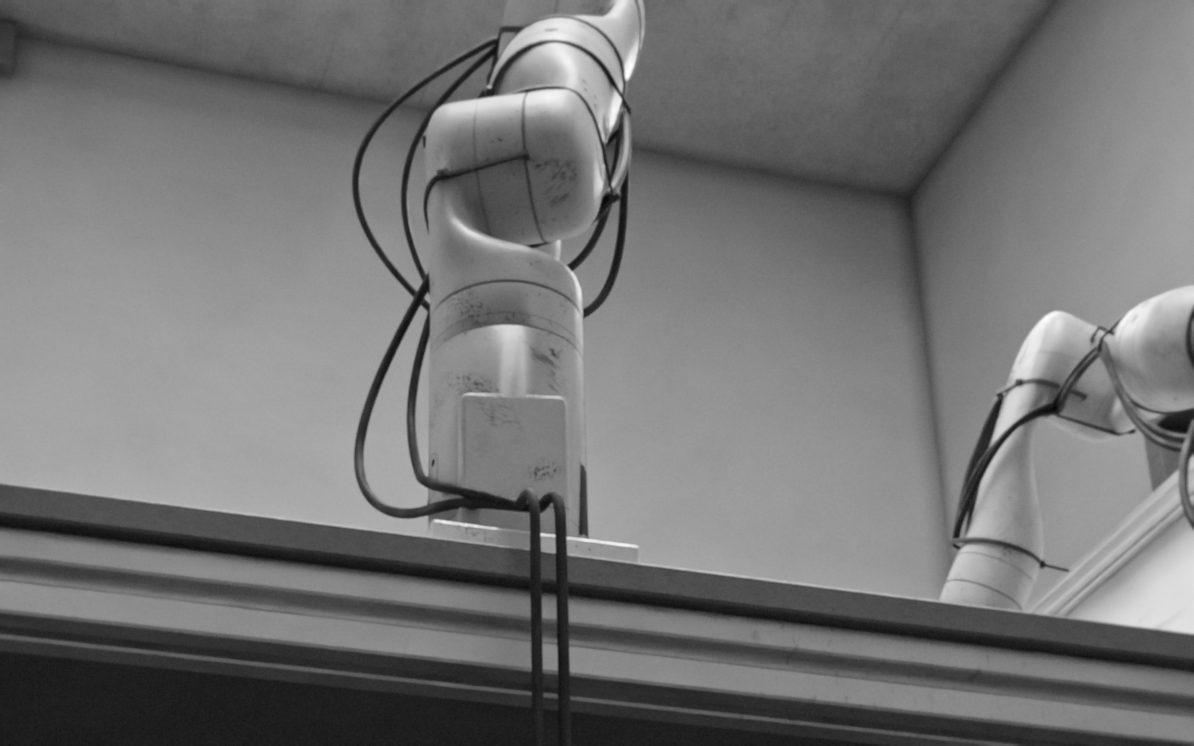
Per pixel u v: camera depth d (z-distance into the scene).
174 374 3.630
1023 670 1.217
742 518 3.839
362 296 3.810
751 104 4.027
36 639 1.088
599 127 1.346
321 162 3.912
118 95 3.846
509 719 1.306
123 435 3.551
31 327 3.590
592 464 3.796
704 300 4.030
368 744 1.338
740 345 4.009
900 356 4.110
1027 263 3.771
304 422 3.663
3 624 1.070
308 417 3.669
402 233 3.895
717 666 1.160
